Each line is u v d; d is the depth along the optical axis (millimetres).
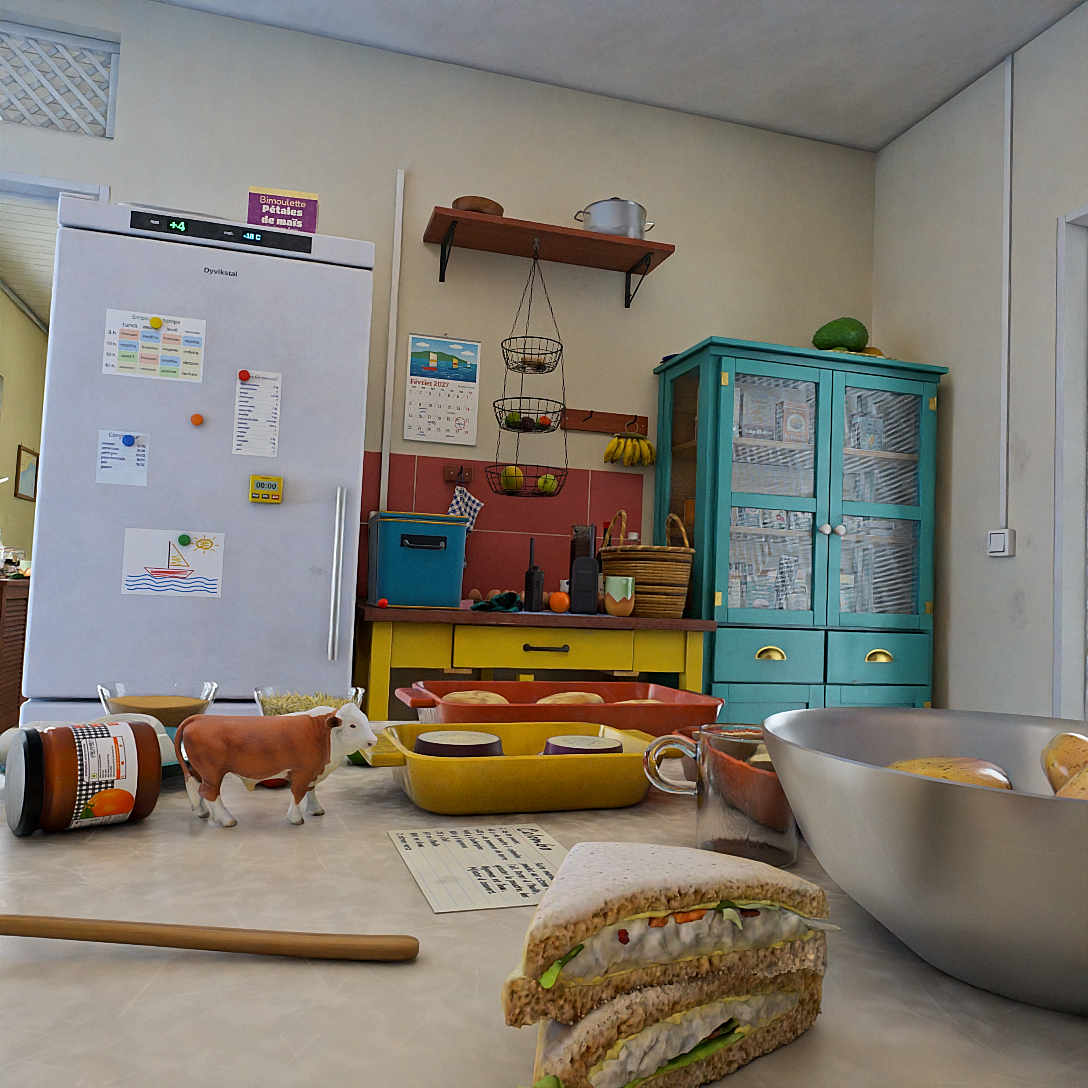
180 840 544
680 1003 287
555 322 2773
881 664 2771
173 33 2684
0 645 4325
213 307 2017
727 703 2615
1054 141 2575
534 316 2971
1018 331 2664
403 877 493
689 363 2826
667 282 3115
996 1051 327
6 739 667
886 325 3268
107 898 442
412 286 2858
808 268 3281
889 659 2750
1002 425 2688
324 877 487
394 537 2310
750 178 3228
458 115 2926
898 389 2834
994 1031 343
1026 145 2675
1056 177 2561
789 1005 325
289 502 2046
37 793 520
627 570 2517
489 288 2930
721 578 2627
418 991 356
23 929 375
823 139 3303
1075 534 2481
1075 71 2518
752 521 2678
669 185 3134
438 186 2896
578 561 2422
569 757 642
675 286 3124
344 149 2815
